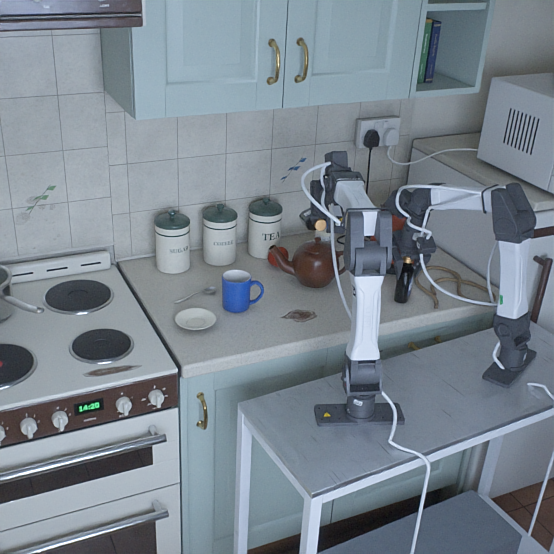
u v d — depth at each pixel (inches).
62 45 75.82
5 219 81.84
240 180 91.63
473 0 81.63
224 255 89.17
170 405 73.16
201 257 91.61
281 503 88.60
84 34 76.19
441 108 99.46
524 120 83.42
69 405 68.26
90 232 86.70
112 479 74.36
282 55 73.31
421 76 84.74
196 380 74.36
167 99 70.62
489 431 67.15
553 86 84.02
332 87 77.27
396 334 83.07
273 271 89.15
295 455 62.59
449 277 89.69
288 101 75.94
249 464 71.57
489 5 80.48
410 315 81.42
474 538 84.36
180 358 72.42
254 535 89.26
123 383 69.52
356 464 61.93
